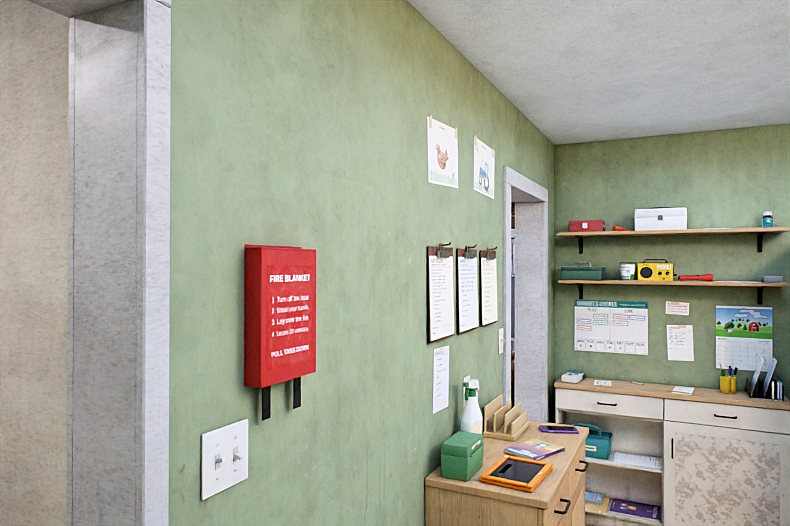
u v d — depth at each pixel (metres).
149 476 0.860
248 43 1.085
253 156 1.098
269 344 1.075
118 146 0.880
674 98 2.726
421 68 1.818
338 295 1.373
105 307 0.891
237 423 1.050
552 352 3.715
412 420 1.755
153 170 0.867
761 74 2.381
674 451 3.217
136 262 0.860
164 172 0.885
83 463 0.913
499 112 2.612
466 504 1.773
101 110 0.898
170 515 0.918
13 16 1.144
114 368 0.881
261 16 1.119
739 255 3.302
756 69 2.321
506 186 2.659
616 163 3.609
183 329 0.942
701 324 3.388
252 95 1.095
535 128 3.273
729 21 1.866
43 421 1.091
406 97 1.717
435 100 1.923
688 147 3.425
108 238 0.889
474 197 2.291
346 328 1.406
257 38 1.108
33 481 1.104
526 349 3.466
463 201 2.173
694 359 3.404
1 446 1.154
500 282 2.626
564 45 2.073
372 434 1.525
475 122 2.303
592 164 3.675
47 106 1.092
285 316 1.119
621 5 1.753
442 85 1.980
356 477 1.449
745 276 3.288
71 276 0.930
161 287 0.880
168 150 0.892
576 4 1.747
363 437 1.482
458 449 1.810
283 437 1.181
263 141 1.124
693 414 3.175
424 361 1.839
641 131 3.397
